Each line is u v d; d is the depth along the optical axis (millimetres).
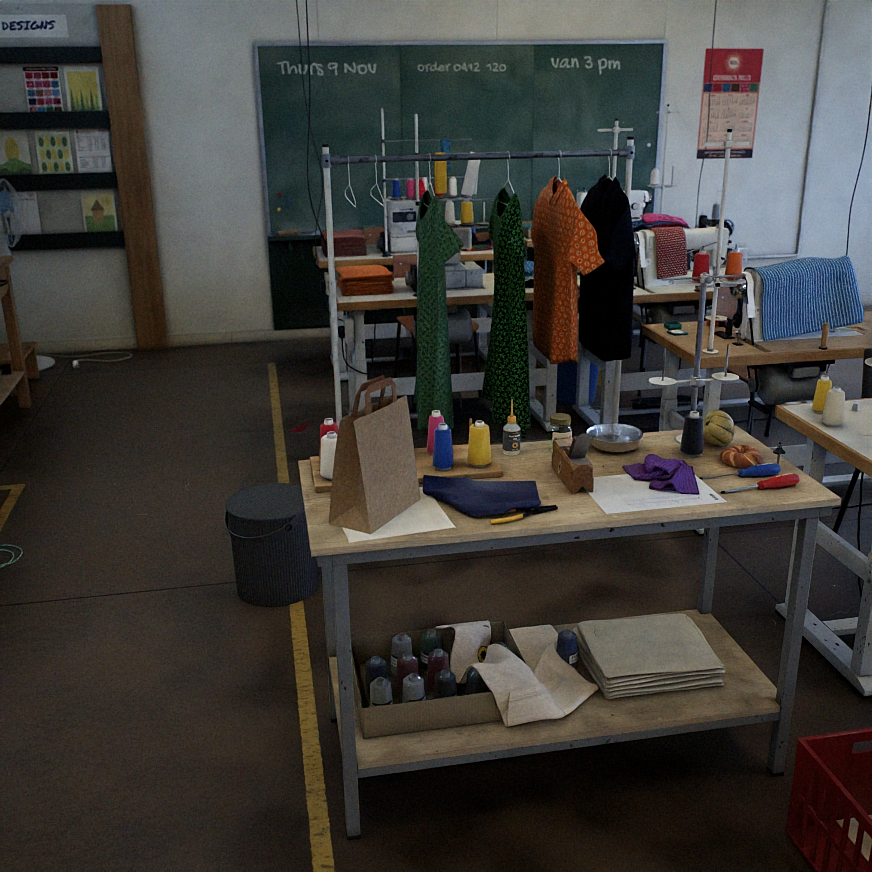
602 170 6878
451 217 4547
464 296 4638
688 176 7033
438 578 3550
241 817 2407
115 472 4559
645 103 6775
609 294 3926
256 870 2244
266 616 3312
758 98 6936
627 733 2386
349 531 2114
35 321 6514
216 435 5021
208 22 6101
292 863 2263
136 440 4966
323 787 2506
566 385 5370
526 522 2148
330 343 6759
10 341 5352
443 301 3777
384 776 2542
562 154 3829
